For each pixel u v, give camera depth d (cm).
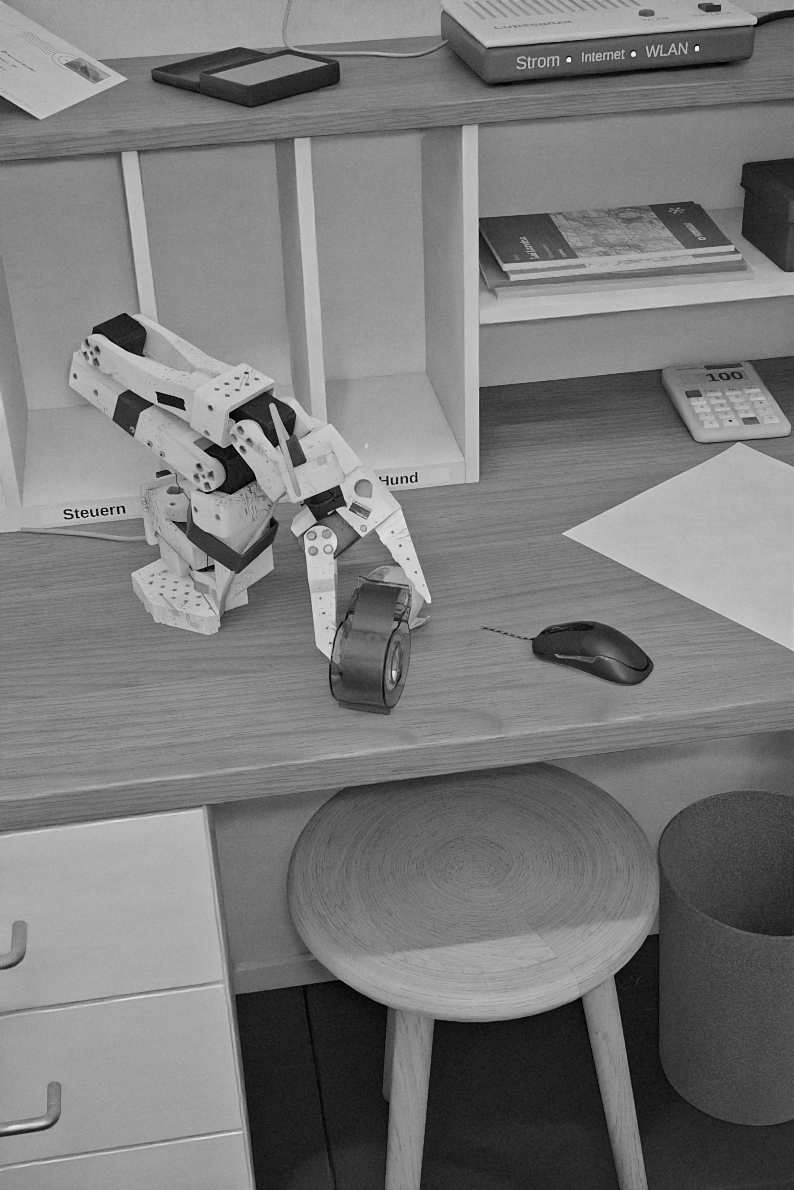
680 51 118.4
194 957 110.1
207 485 109.1
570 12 121.4
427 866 136.3
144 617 117.2
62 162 131.4
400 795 144.4
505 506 129.5
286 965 185.2
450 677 109.6
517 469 134.8
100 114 114.9
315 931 130.3
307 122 114.0
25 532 128.4
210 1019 113.5
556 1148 167.0
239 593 117.5
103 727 106.1
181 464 109.2
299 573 121.7
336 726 105.4
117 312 139.0
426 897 133.1
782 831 171.0
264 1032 181.6
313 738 104.4
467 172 118.9
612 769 179.1
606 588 118.6
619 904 131.7
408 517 128.5
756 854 173.3
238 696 108.5
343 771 103.5
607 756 178.0
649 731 105.9
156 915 107.5
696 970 159.2
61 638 115.2
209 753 103.4
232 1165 122.1
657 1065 175.9
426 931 129.8
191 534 111.9
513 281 127.0
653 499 129.5
